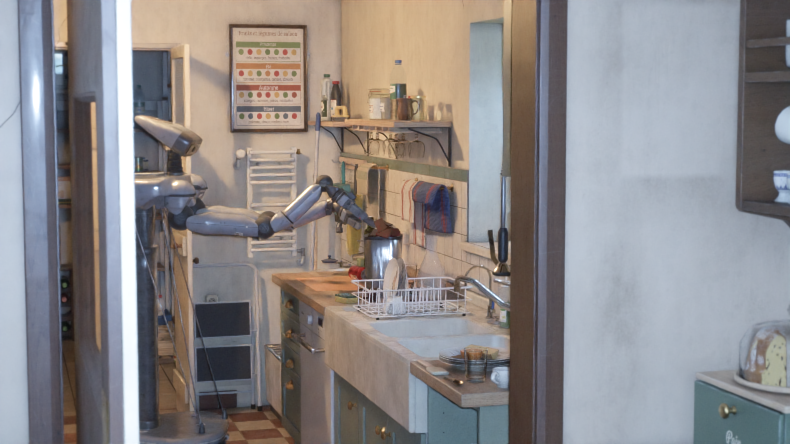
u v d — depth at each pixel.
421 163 6.181
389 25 6.646
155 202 5.885
